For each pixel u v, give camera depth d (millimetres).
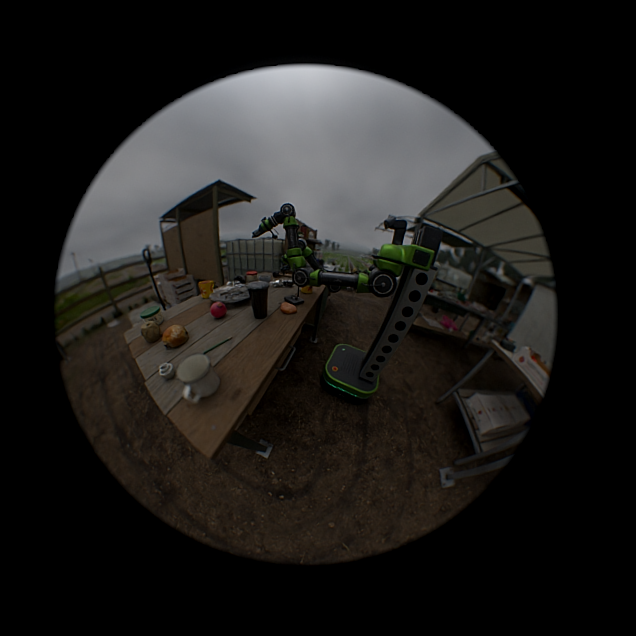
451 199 798
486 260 19712
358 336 1801
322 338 1700
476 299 3397
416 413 778
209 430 167
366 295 3626
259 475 431
